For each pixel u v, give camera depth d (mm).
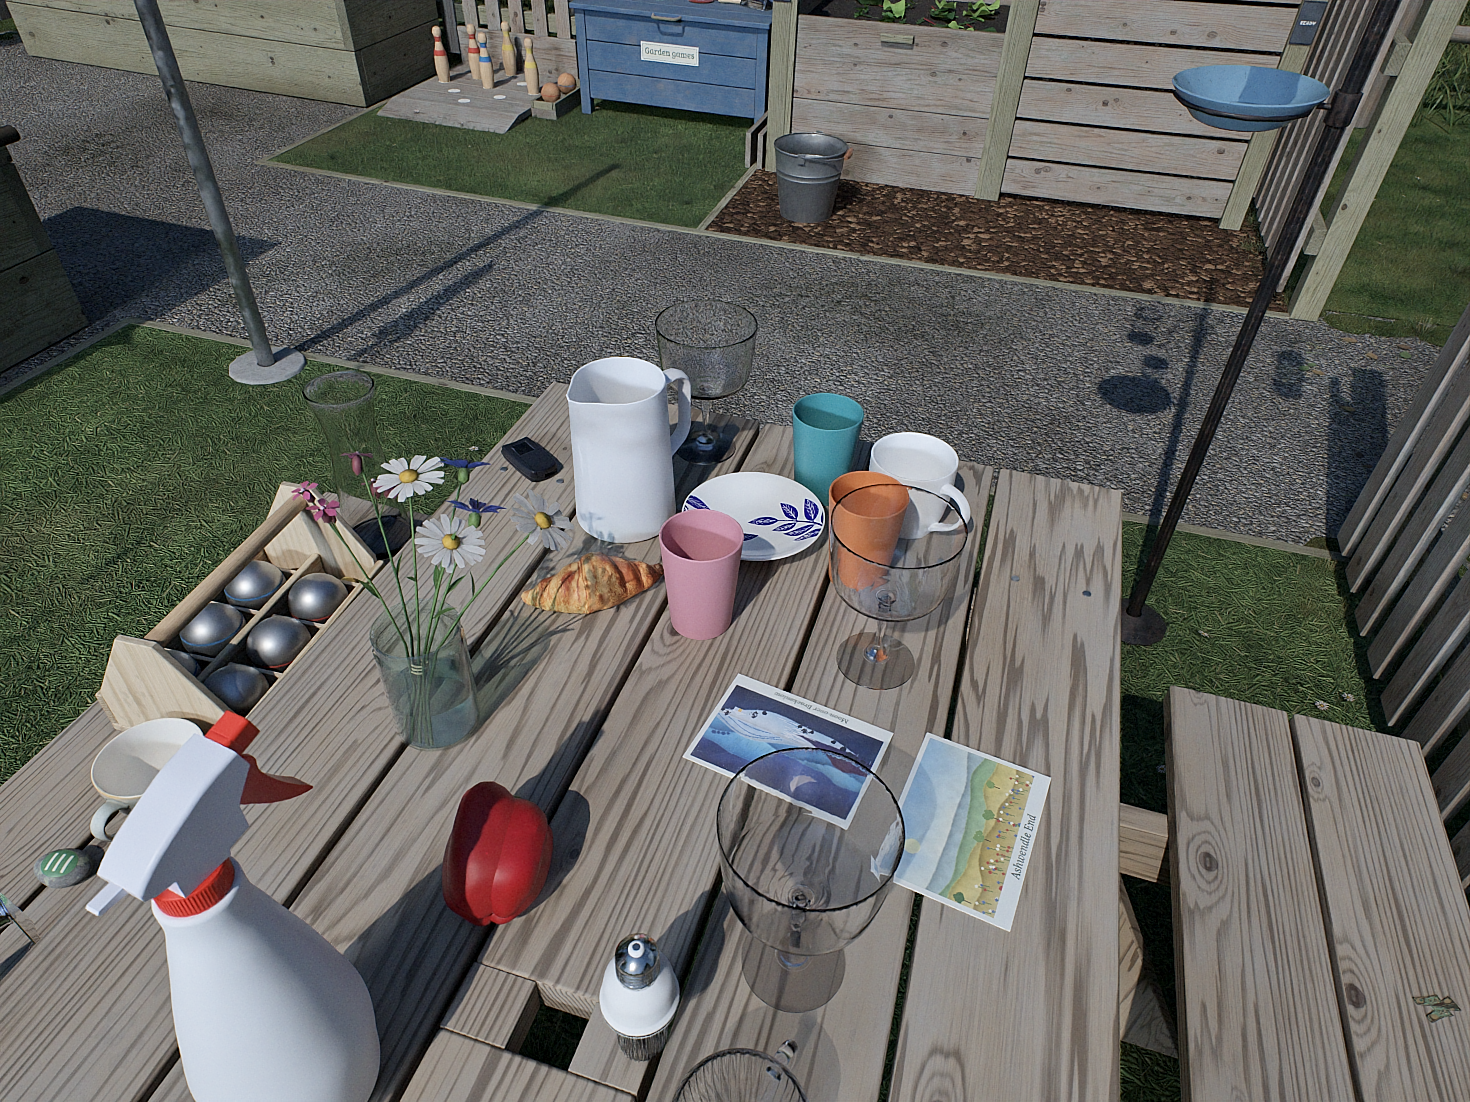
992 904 716
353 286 3071
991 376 2751
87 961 671
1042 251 3412
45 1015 644
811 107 3786
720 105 4270
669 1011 590
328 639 904
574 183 3797
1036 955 689
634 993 571
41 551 2071
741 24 4020
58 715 1741
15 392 2535
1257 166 3447
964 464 1148
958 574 997
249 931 476
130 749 1084
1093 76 3442
